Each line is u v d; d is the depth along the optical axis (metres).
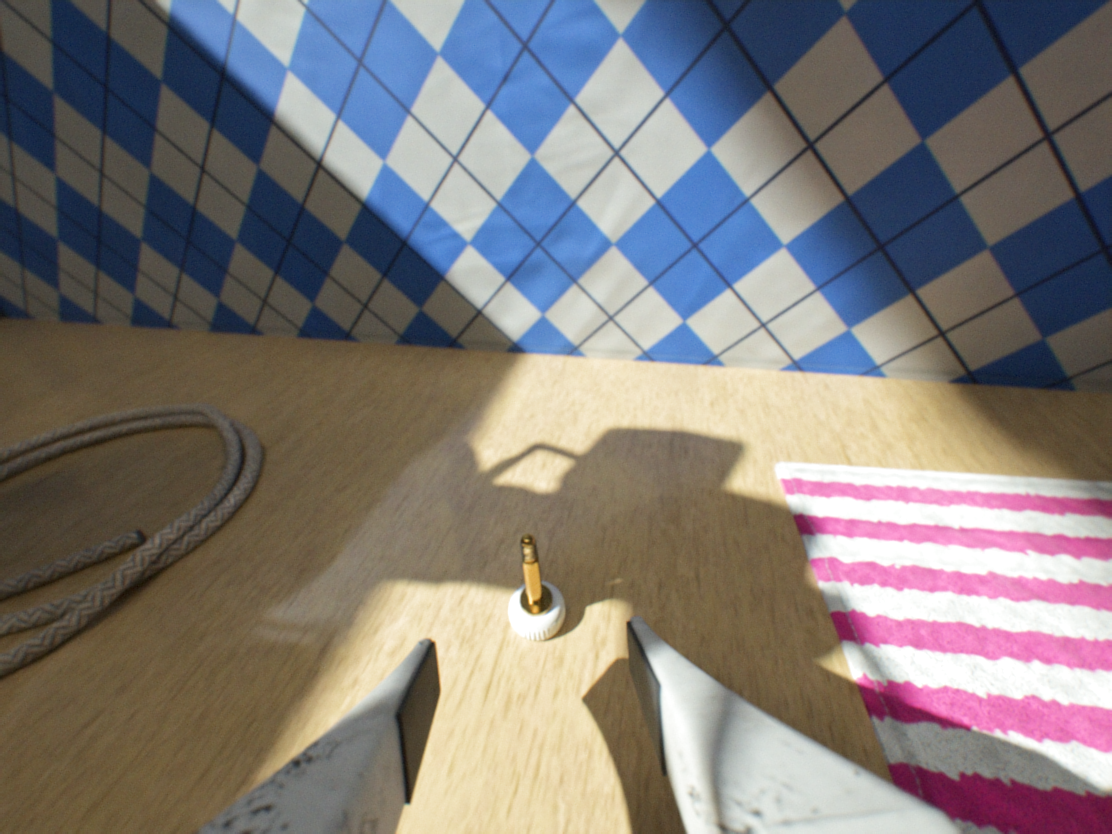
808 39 0.221
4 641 0.187
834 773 0.065
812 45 0.221
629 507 0.228
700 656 0.166
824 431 0.269
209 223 0.373
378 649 0.175
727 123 0.248
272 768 0.145
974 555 0.192
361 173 0.316
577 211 0.296
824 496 0.224
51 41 0.313
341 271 0.370
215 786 0.142
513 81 0.261
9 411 0.344
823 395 0.300
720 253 0.290
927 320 0.284
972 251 0.256
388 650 0.175
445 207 0.316
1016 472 0.233
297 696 0.163
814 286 0.288
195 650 0.179
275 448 0.286
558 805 0.133
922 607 0.174
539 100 0.263
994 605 0.173
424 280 0.356
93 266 0.437
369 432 0.295
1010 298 0.266
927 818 0.057
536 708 0.155
